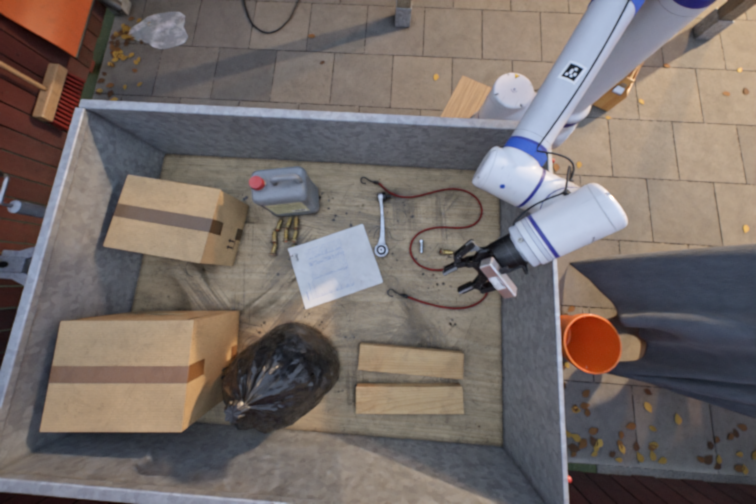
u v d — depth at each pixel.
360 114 0.815
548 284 0.746
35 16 1.414
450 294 1.033
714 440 1.378
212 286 1.051
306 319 1.025
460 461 0.848
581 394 1.422
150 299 1.046
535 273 0.813
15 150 1.424
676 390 1.168
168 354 0.763
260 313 1.031
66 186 0.800
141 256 1.072
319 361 0.836
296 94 1.754
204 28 1.852
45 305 0.774
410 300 1.031
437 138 0.894
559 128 0.568
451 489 0.730
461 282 1.040
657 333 1.167
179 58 1.813
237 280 1.054
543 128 0.561
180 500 0.646
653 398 1.414
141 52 1.826
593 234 0.469
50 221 0.771
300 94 1.753
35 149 1.504
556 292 0.719
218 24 1.856
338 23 1.844
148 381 0.751
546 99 0.559
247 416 0.694
